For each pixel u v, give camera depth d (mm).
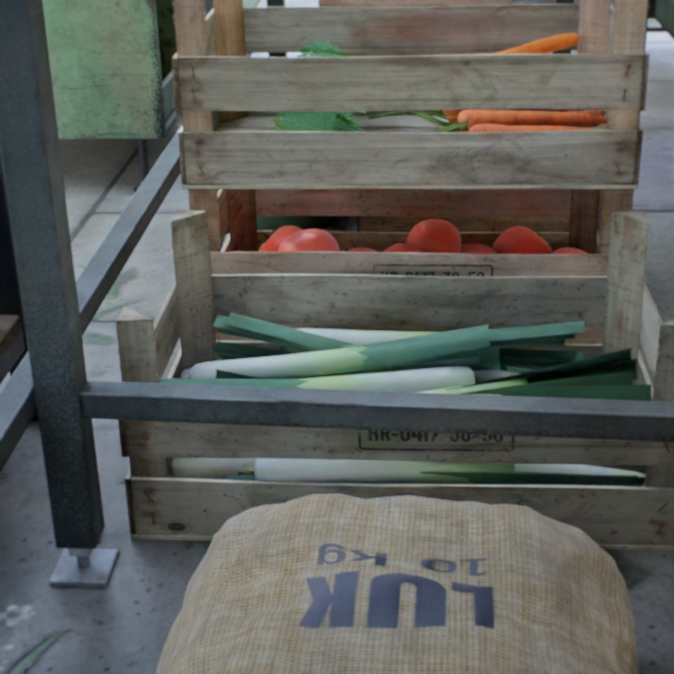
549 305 1317
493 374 1251
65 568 1078
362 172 1338
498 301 1320
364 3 1877
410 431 975
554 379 1207
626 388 1167
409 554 831
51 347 974
